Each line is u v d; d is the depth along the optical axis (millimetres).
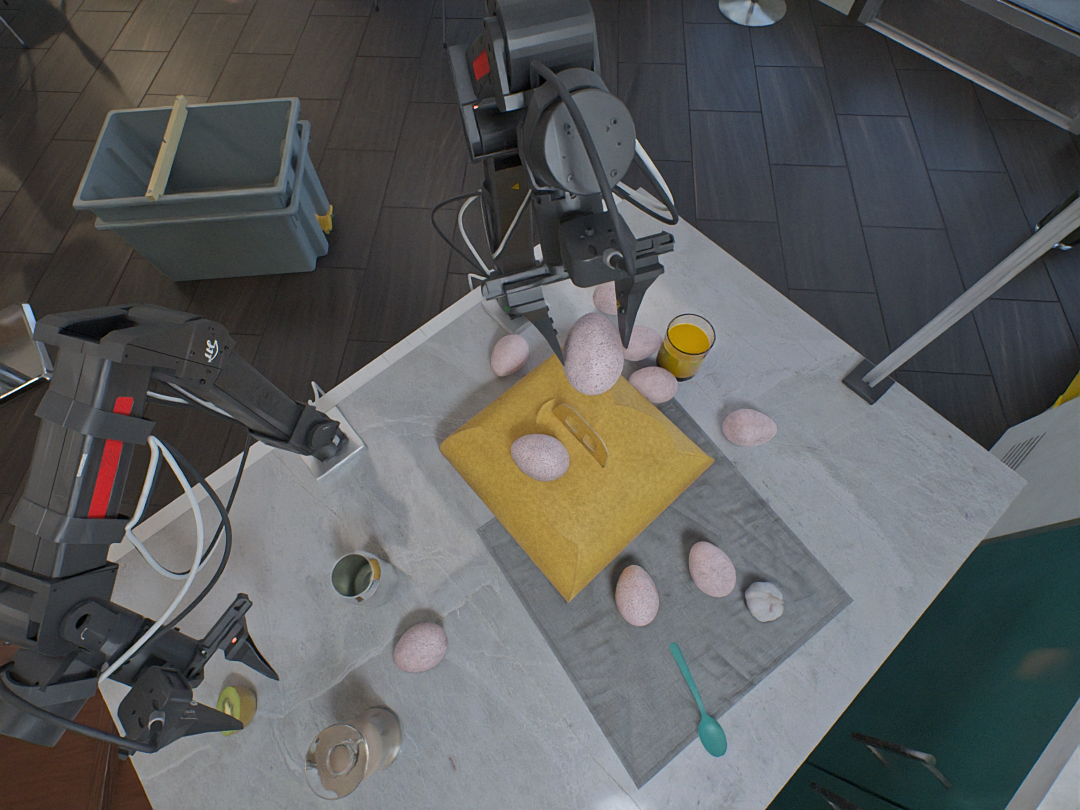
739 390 897
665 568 780
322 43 2538
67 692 459
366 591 676
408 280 1939
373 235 2033
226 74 2460
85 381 429
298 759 693
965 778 612
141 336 433
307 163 1841
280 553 804
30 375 1782
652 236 460
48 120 2359
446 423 886
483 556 795
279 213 1662
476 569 787
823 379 902
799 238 1972
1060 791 491
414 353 944
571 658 733
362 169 2181
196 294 1939
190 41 2572
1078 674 608
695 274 1000
